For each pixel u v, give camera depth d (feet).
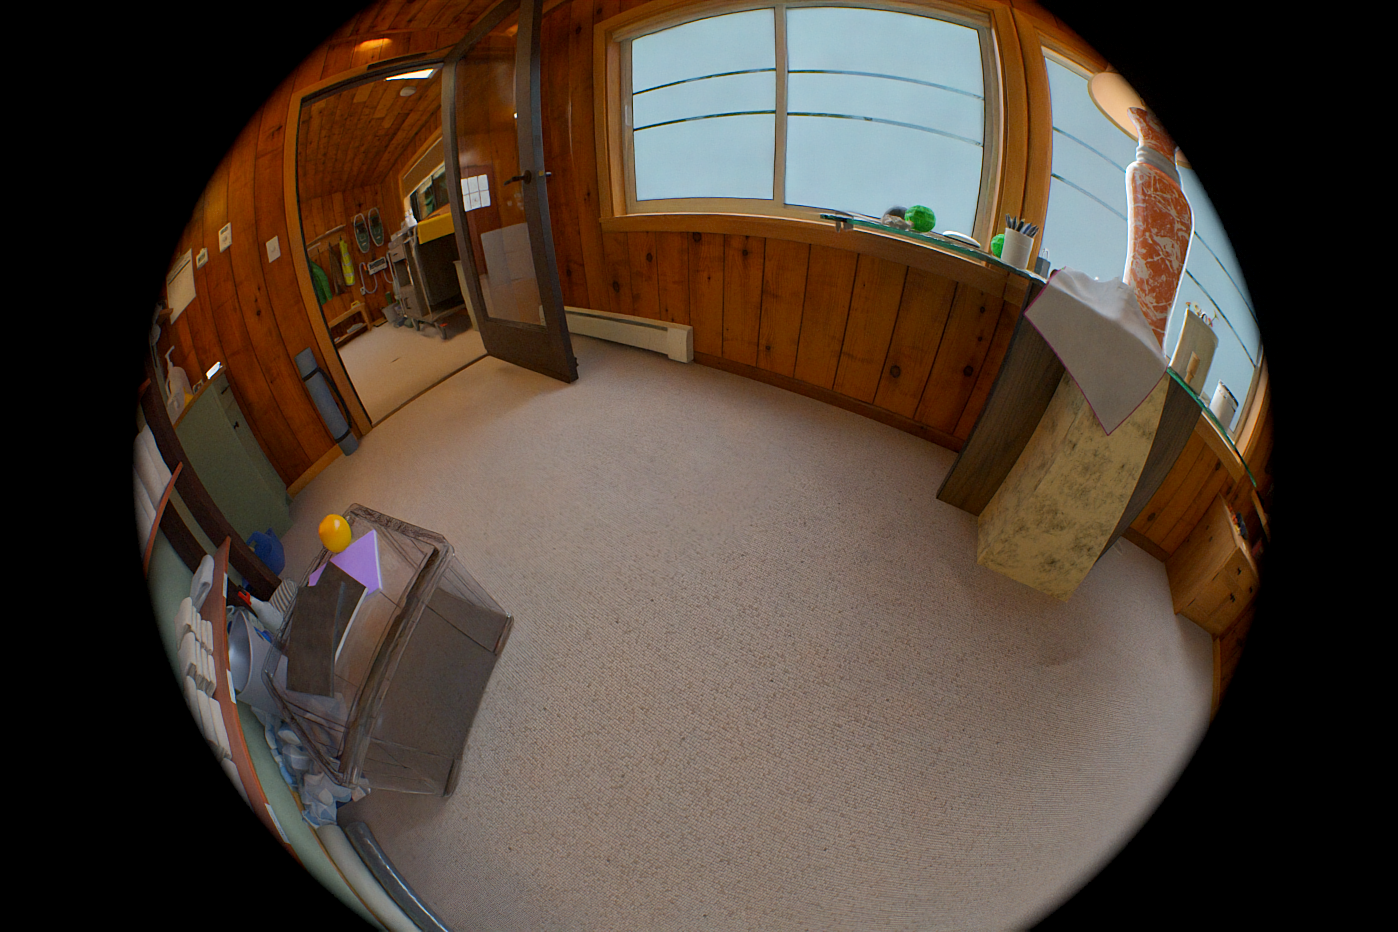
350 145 3.322
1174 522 1.654
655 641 2.335
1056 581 2.136
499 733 1.690
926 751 1.544
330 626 1.056
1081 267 1.893
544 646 2.247
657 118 3.398
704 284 4.581
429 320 6.735
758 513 3.234
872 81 1.965
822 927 0.614
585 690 2.027
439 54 1.545
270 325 2.026
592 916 0.712
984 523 2.841
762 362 4.880
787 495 3.396
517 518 3.165
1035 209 1.710
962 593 2.454
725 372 5.268
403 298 7.290
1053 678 1.622
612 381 5.113
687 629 2.410
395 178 6.989
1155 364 0.827
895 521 3.108
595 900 0.832
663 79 2.883
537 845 1.102
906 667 2.061
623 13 1.827
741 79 2.557
